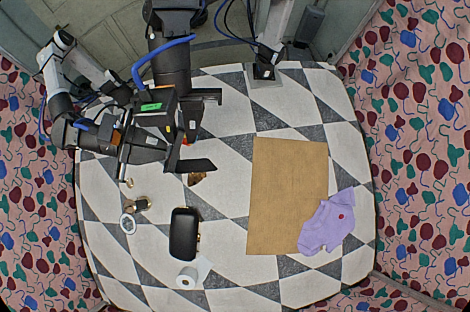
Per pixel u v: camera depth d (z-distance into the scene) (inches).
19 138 7.74
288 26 53.93
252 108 22.17
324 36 50.25
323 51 54.89
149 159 10.29
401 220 13.56
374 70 15.96
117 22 30.88
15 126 6.90
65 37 6.22
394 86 13.07
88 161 20.04
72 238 15.11
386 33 11.26
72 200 17.75
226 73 23.47
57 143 6.42
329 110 22.43
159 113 5.47
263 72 21.05
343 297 14.03
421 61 7.68
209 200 19.40
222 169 20.28
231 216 19.00
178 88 7.52
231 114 21.92
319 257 17.59
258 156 20.52
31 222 7.58
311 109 22.36
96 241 17.09
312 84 23.41
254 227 18.55
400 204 13.90
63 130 6.47
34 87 9.85
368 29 13.82
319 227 18.04
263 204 19.21
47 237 9.82
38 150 11.67
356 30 15.43
